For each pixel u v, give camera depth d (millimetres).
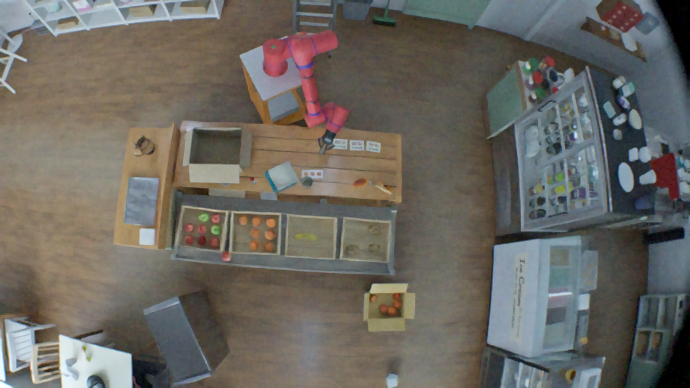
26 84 3814
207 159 2710
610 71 3911
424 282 3385
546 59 2579
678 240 2745
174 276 3394
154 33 3896
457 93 3752
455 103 3729
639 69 3492
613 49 3398
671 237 2795
